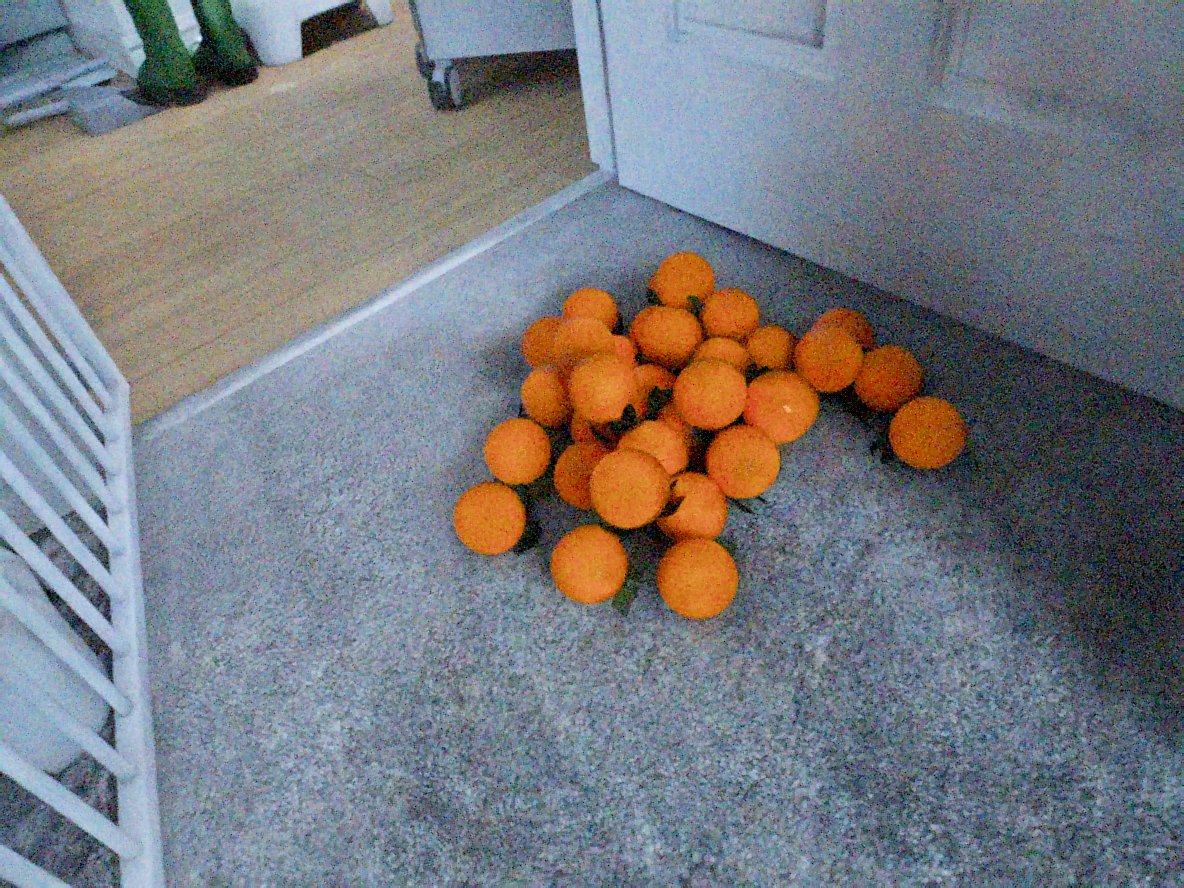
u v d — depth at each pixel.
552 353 0.820
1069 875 0.516
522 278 1.096
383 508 0.823
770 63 0.915
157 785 0.639
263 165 1.475
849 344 0.785
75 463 0.741
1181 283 0.711
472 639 0.699
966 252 0.853
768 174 1.000
